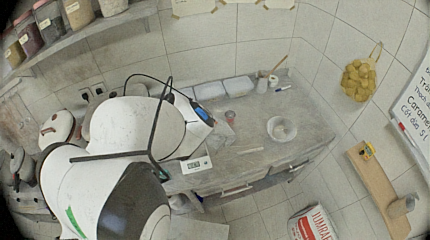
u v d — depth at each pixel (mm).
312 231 891
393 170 540
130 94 721
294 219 1128
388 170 572
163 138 235
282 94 1107
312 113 995
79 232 100
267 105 1041
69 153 148
